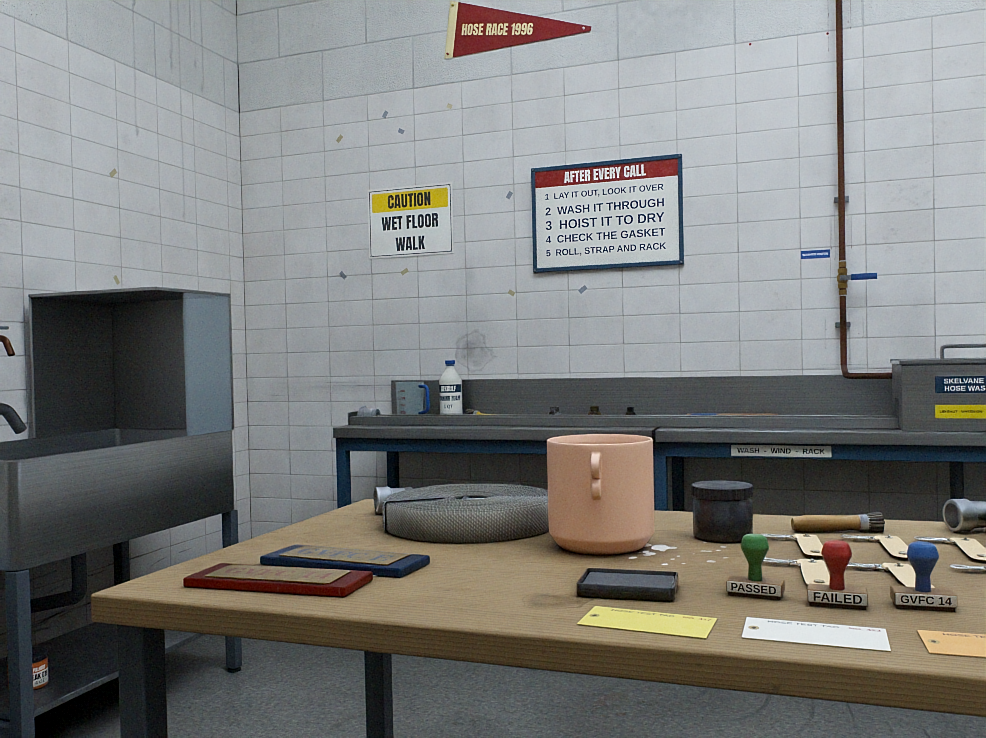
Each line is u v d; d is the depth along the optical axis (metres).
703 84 3.243
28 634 2.174
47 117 2.933
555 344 3.466
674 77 3.279
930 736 2.363
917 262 3.014
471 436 3.041
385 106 3.692
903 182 3.022
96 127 3.138
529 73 3.472
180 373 3.032
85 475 2.354
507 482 3.552
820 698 0.756
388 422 3.263
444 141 3.604
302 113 3.831
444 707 2.631
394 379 3.714
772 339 3.185
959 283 2.972
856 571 1.058
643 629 0.849
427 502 1.345
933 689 0.725
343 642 0.917
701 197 3.257
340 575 1.041
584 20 3.391
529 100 3.476
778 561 1.092
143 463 2.563
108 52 3.198
